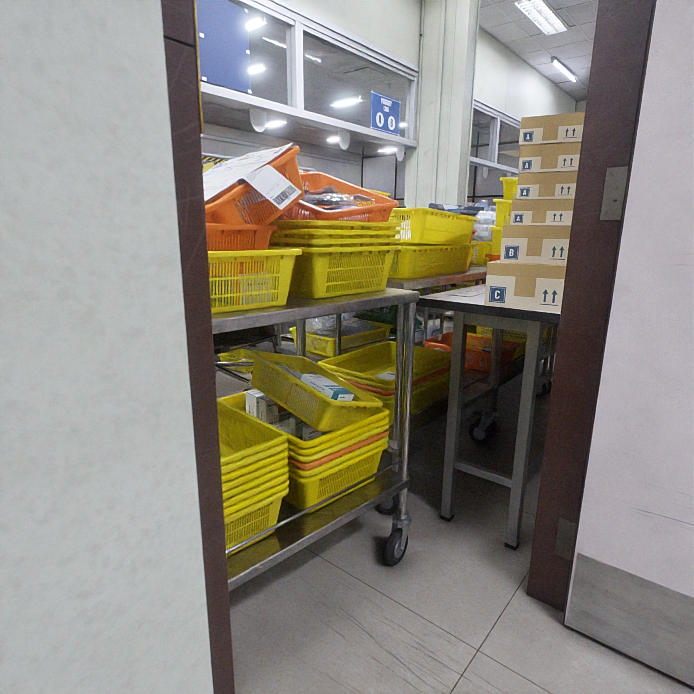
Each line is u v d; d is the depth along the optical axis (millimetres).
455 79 4960
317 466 1086
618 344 928
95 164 148
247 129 10715
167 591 196
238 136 10717
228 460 893
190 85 203
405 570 1295
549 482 1119
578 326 1014
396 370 1413
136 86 154
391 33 4753
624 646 1030
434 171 5278
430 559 1339
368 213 1052
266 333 3871
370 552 1365
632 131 891
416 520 1517
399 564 1318
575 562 1064
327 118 4212
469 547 1391
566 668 1011
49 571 158
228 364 2772
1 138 129
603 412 969
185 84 201
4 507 144
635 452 946
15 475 145
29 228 137
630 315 906
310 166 12581
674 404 889
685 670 962
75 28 138
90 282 153
